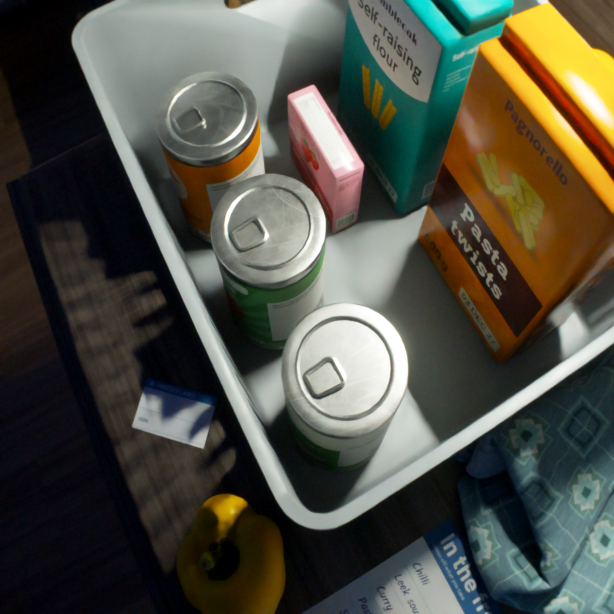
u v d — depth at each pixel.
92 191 0.531
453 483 0.430
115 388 0.461
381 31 0.406
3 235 1.576
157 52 0.430
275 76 0.509
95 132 1.700
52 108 1.741
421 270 0.492
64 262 0.504
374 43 0.422
